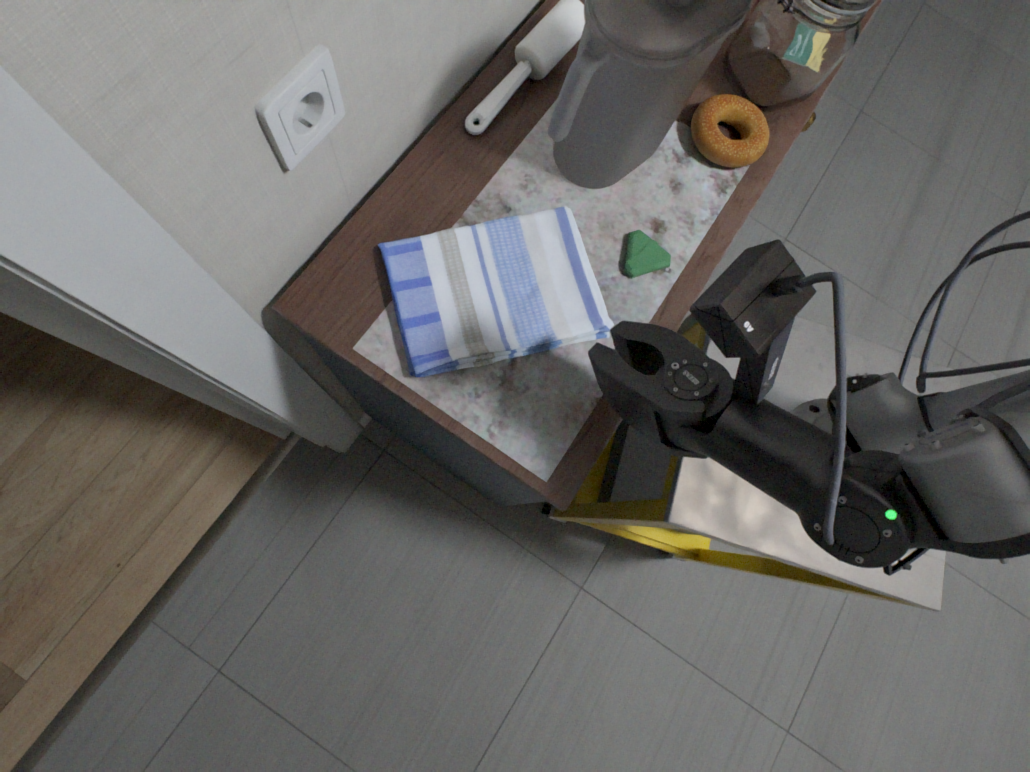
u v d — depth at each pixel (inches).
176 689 48.58
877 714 54.69
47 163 12.28
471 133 27.27
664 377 18.34
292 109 18.32
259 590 51.30
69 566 50.05
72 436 52.83
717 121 28.11
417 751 49.47
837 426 14.05
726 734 52.67
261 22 15.59
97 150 13.61
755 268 13.85
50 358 54.41
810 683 54.72
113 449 52.95
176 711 48.17
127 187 15.00
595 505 38.54
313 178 22.44
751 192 28.50
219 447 54.07
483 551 54.39
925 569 25.95
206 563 51.39
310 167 21.80
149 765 46.98
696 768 51.64
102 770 46.53
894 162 72.44
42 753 46.28
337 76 19.90
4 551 49.77
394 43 21.72
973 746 54.95
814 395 27.57
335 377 39.95
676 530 48.43
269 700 49.19
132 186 15.12
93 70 12.39
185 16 13.52
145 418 53.98
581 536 55.82
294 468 54.37
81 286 15.08
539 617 53.44
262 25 15.68
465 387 24.16
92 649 48.65
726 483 25.92
